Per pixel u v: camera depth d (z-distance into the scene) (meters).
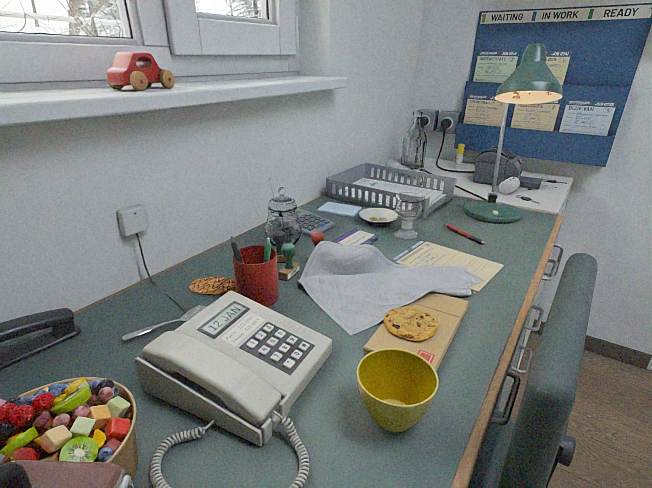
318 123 1.269
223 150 0.970
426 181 1.398
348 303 0.776
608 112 1.455
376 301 0.786
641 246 1.586
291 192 1.237
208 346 0.558
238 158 1.018
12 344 0.627
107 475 0.294
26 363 0.631
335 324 0.727
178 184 0.887
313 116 1.238
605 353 1.785
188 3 0.903
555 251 1.753
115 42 0.823
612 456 1.357
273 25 1.132
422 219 1.185
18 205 0.649
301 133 1.209
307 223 1.102
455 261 0.948
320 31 1.220
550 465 0.456
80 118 0.644
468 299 0.807
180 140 0.865
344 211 1.216
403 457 0.494
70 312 0.679
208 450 0.499
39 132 0.649
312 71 1.280
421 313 0.720
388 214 1.180
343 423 0.536
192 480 0.465
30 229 0.671
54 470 0.297
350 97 1.390
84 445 0.404
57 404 0.440
